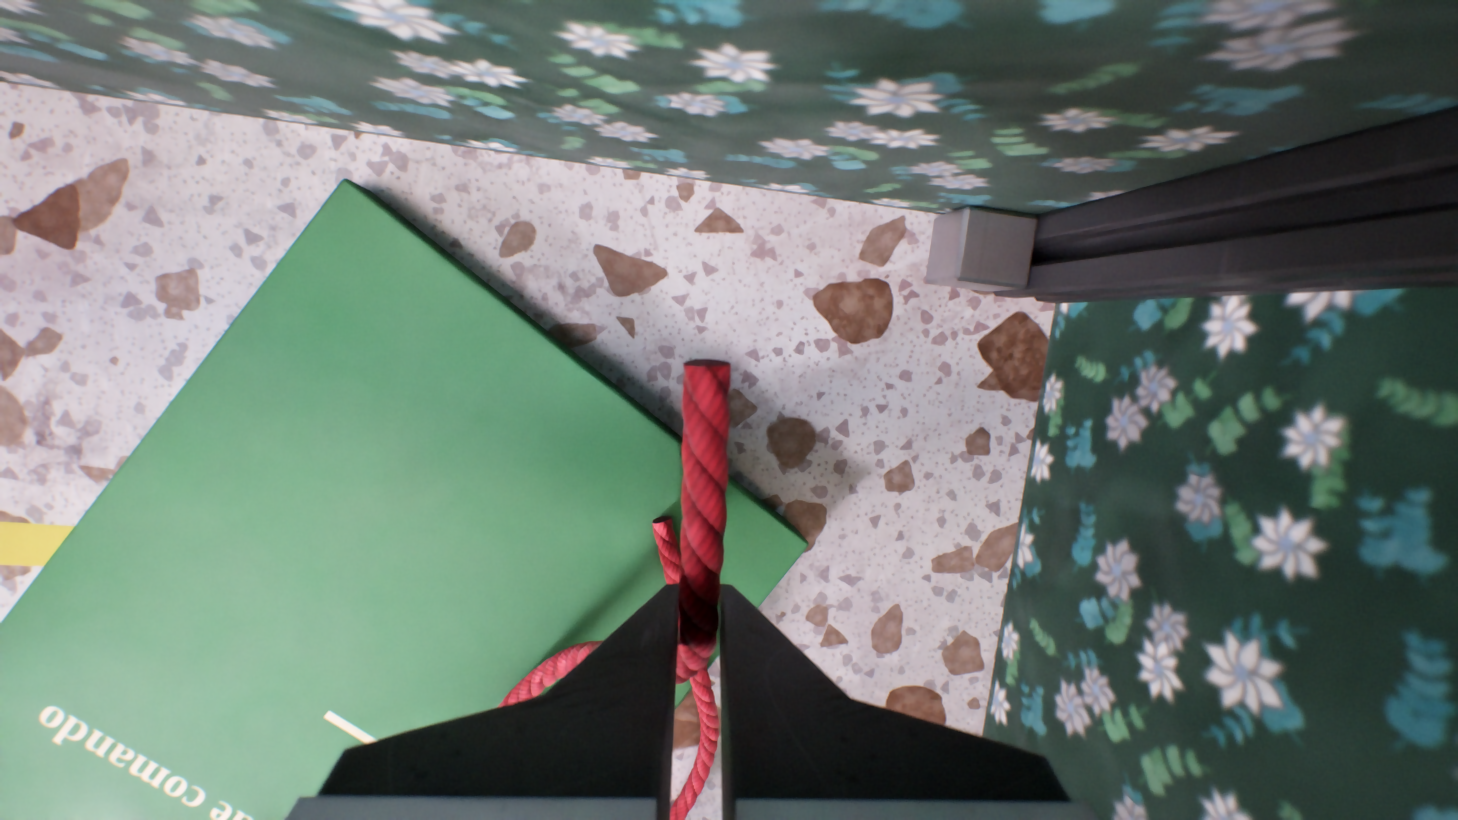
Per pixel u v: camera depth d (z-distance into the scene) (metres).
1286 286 0.174
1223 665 0.193
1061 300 0.266
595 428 0.244
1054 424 0.277
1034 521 0.284
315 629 0.241
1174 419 0.218
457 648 0.249
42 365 0.238
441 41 0.148
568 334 0.260
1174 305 0.222
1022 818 0.069
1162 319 0.226
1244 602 0.189
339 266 0.225
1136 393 0.235
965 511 0.292
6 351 0.236
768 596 0.286
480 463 0.240
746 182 0.253
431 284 0.230
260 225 0.241
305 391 0.230
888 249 0.271
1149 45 0.116
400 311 0.230
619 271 0.259
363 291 0.227
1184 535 0.210
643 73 0.154
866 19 0.118
